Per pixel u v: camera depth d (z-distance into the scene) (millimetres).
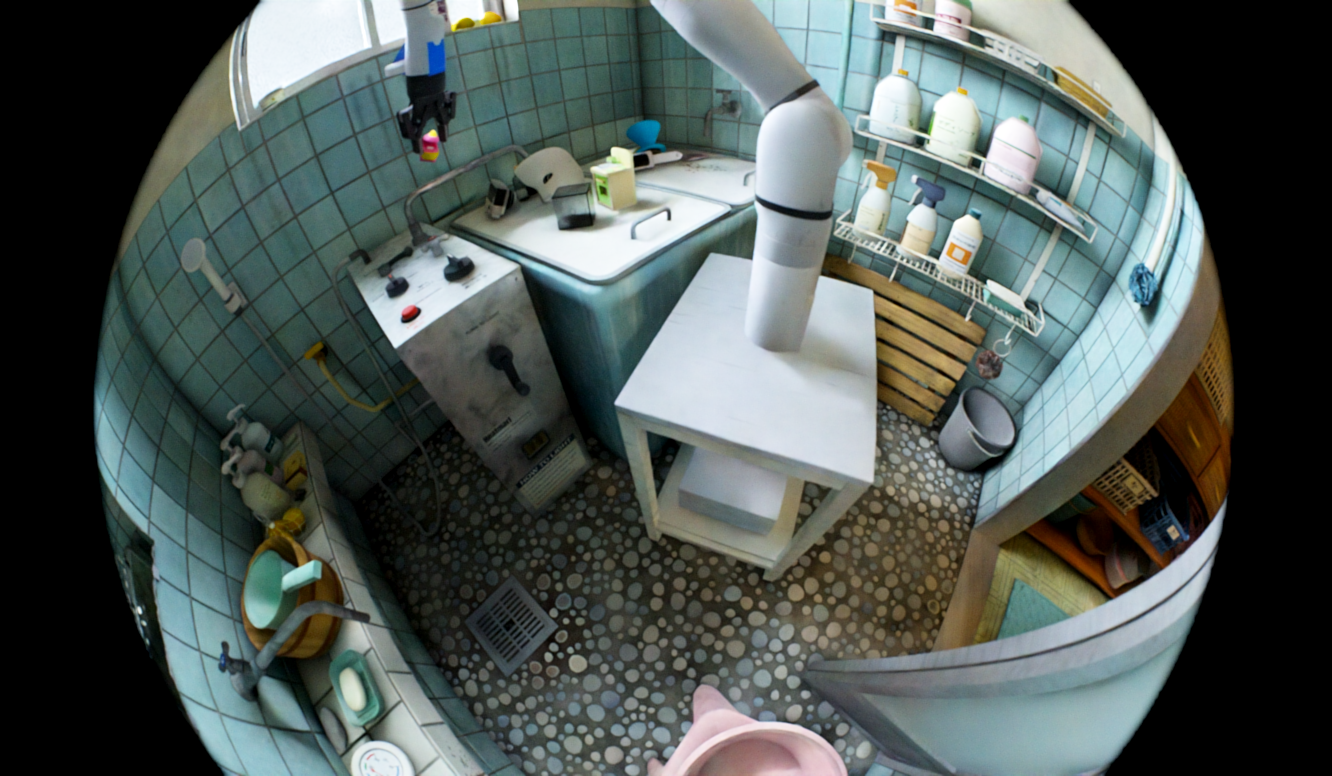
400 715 343
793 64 277
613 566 884
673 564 882
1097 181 343
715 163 1003
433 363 489
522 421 712
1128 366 353
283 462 636
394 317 473
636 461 573
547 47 732
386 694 361
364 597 497
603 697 679
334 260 649
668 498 840
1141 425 322
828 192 317
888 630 721
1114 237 379
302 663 356
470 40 570
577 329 695
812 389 466
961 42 341
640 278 617
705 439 448
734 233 794
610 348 671
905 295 958
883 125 630
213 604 234
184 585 180
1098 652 87
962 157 550
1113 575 551
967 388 938
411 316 459
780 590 822
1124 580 480
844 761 534
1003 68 361
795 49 682
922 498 933
